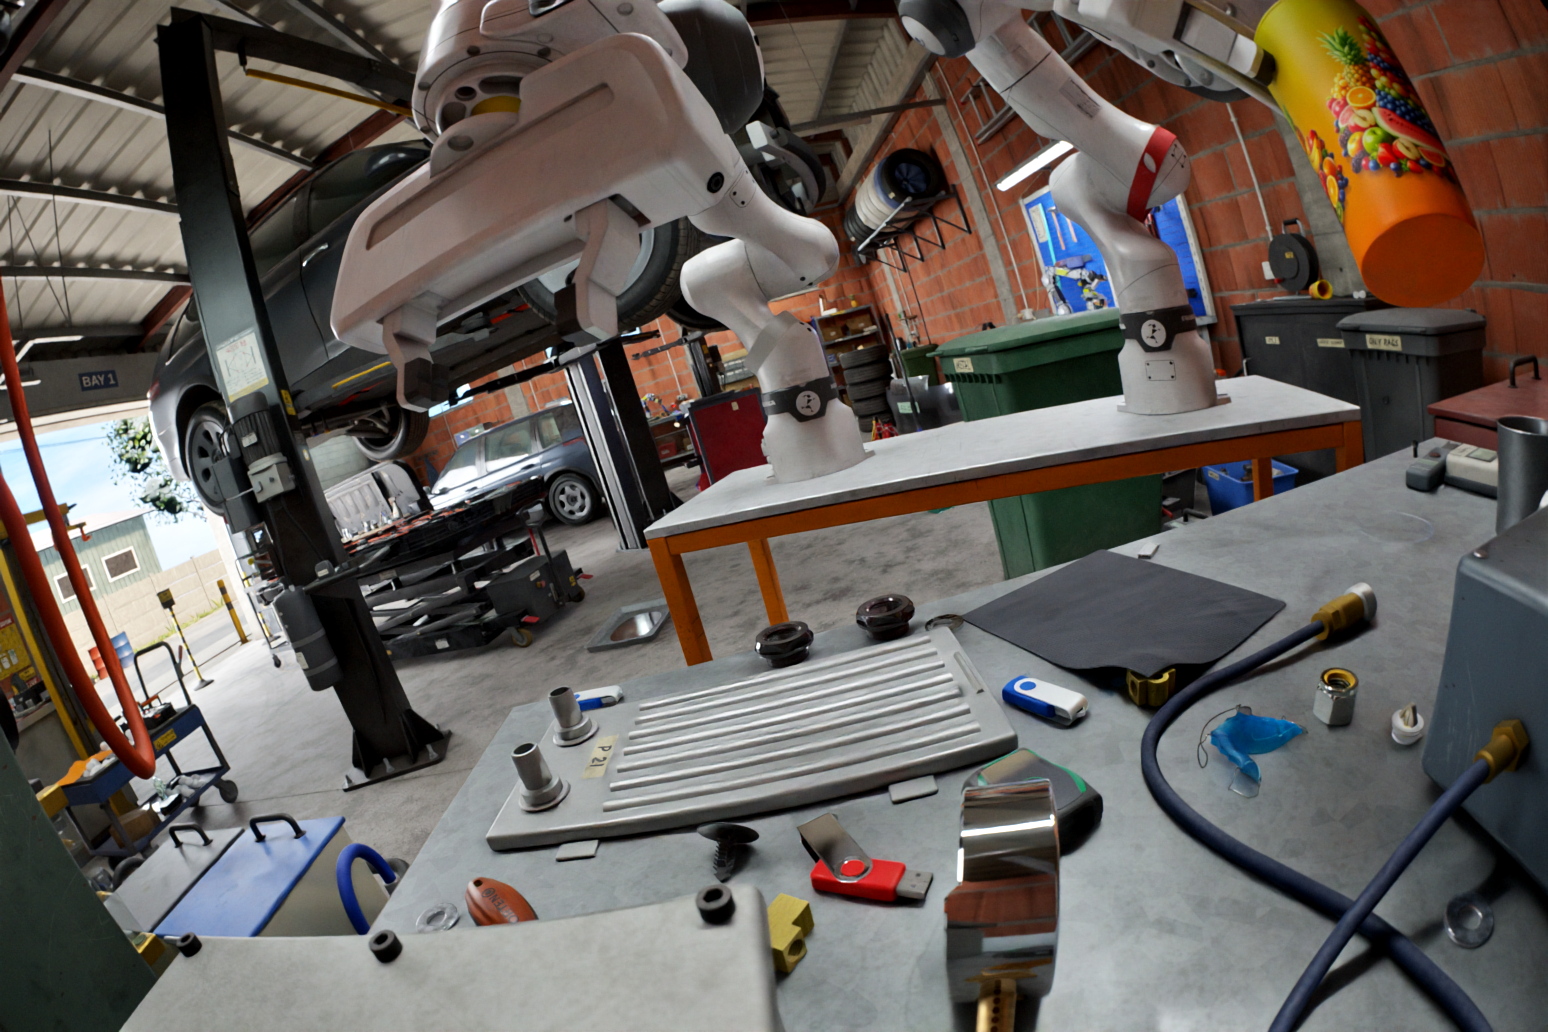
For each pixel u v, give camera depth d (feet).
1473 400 1.015
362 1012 0.419
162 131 11.740
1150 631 1.079
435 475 39.462
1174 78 0.732
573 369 16.778
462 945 0.481
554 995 0.405
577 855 1.102
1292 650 0.799
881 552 11.294
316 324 9.565
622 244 0.688
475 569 12.909
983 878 0.507
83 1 5.838
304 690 15.335
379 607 23.809
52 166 9.625
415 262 0.797
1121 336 4.897
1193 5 0.441
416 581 14.382
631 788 1.208
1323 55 0.283
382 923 1.049
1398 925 0.299
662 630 11.187
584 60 0.627
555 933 0.471
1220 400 2.039
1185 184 1.670
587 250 0.672
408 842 6.902
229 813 9.056
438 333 9.036
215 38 6.683
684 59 0.751
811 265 2.806
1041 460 2.219
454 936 0.495
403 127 18.981
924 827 0.887
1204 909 0.512
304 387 10.161
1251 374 6.593
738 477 3.923
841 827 0.914
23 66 6.077
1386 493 1.026
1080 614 1.263
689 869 0.990
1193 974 0.449
